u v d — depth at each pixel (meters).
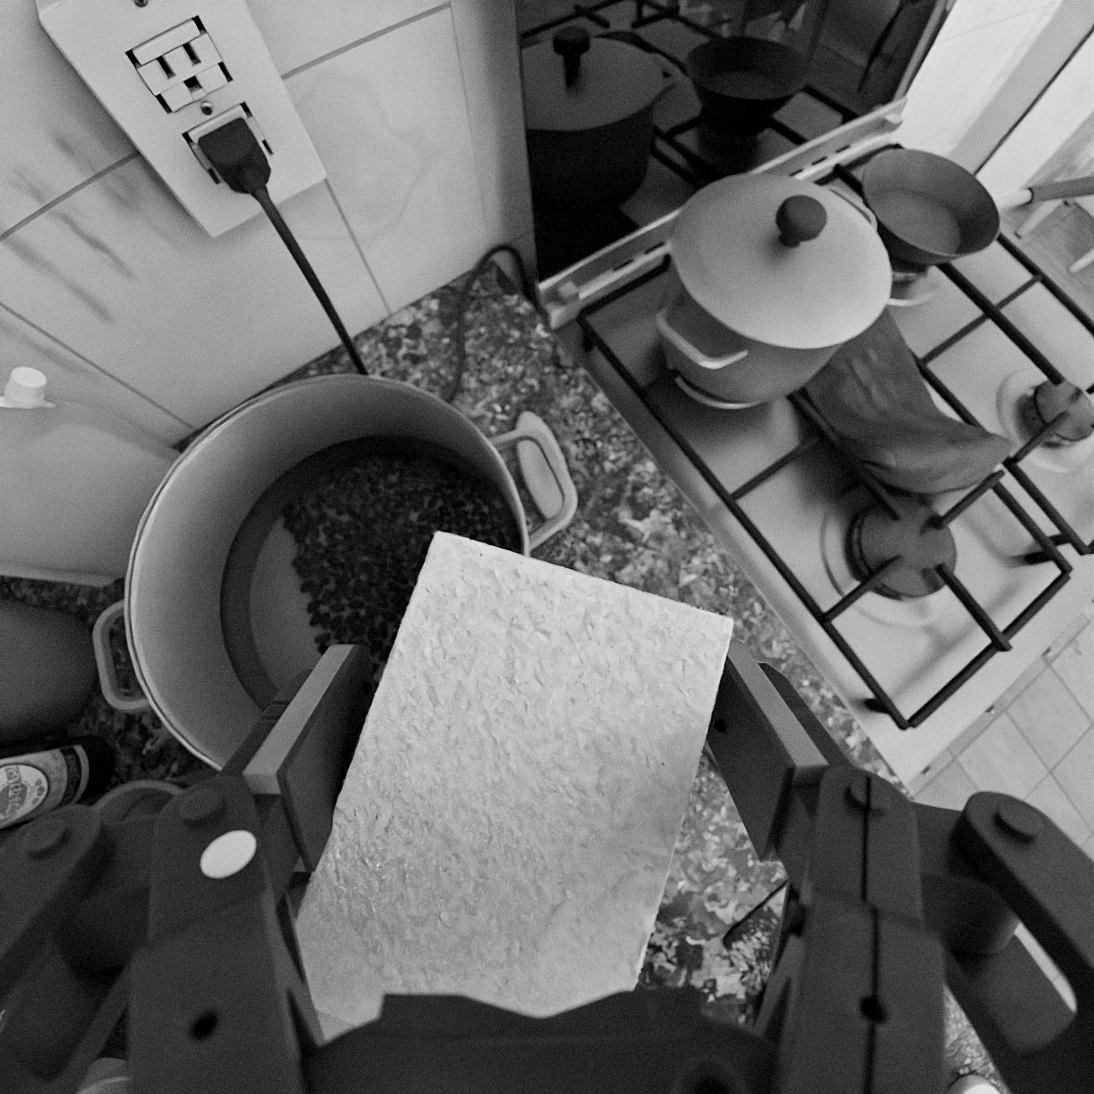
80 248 0.240
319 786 0.077
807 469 0.434
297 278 0.341
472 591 0.090
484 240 0.415
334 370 0.414
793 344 0.317
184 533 0.277
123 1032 0.283
